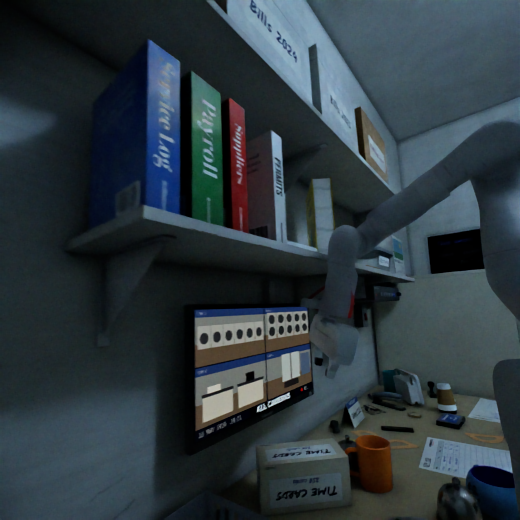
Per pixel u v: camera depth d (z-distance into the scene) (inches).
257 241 20.91
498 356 52.78
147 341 24.27
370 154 47.44
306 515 24.22
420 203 23.04
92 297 21.40
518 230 19.51
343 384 51.58
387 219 24.22
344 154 40.30
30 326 18.38
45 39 21.11
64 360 19.57
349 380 53.69
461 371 55.95
